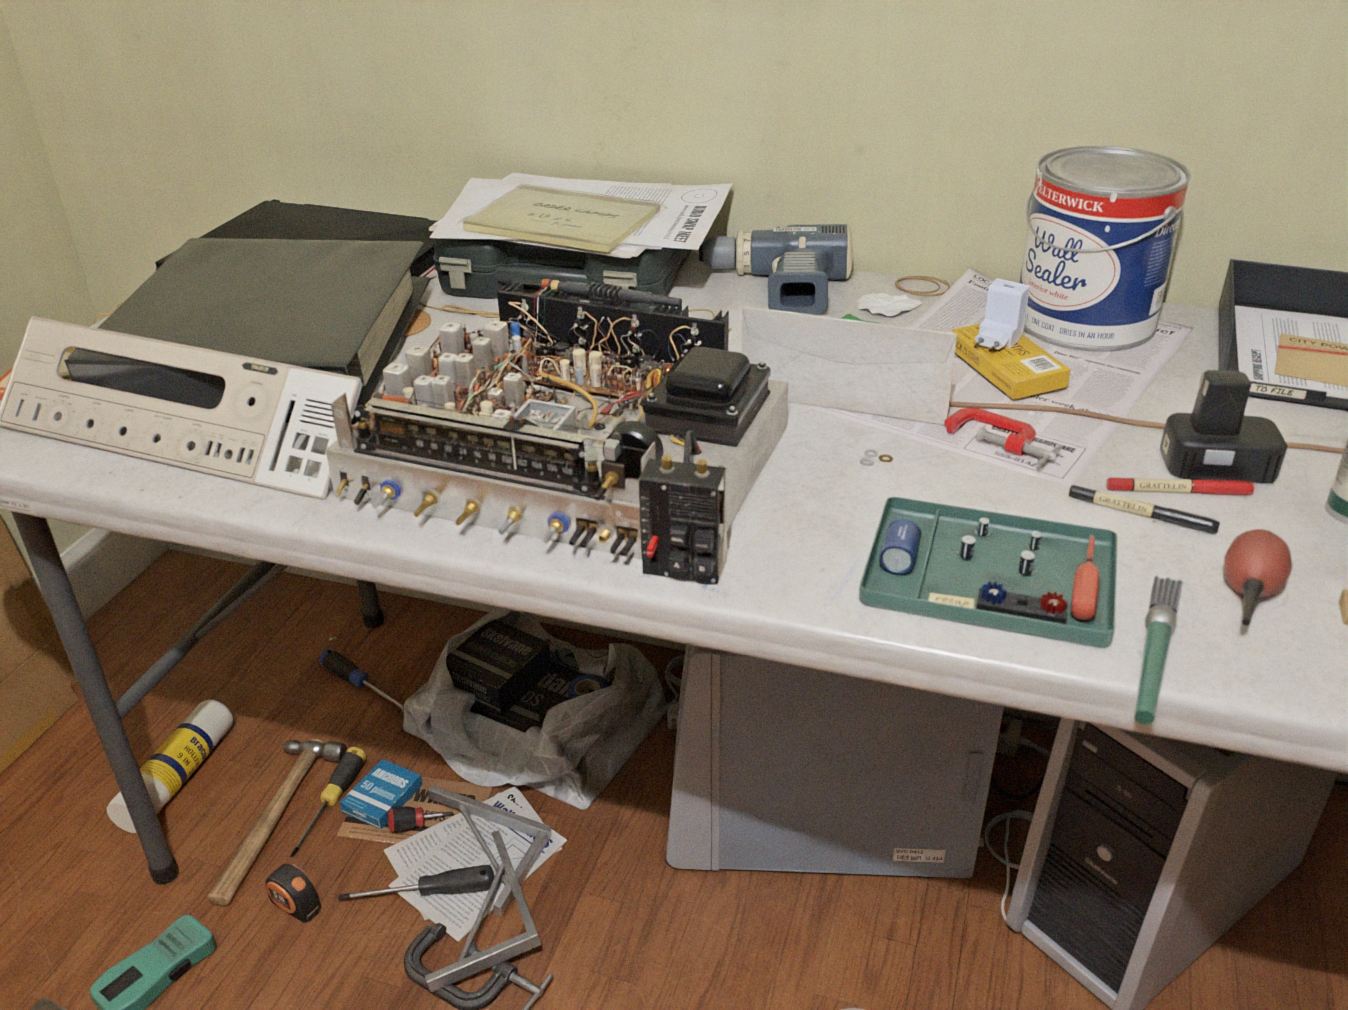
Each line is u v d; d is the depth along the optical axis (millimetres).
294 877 1621
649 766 1869
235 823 1788
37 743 1934
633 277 1456
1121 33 1383
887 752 1546
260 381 1208
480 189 1628
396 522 1128
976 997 1527
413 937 1616
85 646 1462
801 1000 1527
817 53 1500
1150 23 1369
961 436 1241
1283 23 1329
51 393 1276
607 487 1021
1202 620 988
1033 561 1029
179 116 1844
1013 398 1295
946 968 1562
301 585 2272
